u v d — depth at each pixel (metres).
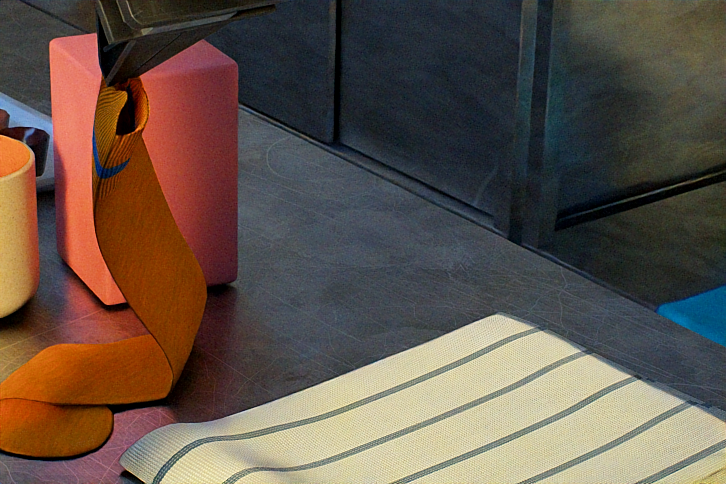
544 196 2.824
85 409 0.890
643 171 3.051
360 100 3.169
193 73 0.968
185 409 0.898
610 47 2.907
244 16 0.760
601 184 2.998
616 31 2.903
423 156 3.066
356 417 0.884
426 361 0.938
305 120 3.271
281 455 0.846
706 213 3.003
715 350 0.972
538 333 0.967
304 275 1.043
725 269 2.803
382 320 0.994
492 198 2.951
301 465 0.838
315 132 3.255
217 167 0.995
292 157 1.210
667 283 2.750
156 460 0.830
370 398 0.901
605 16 2.877
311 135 3.268
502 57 2.859
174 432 0.845
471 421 0.883
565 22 2.730
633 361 0.958
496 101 2.892
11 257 0.962
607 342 0.977
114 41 0.723
